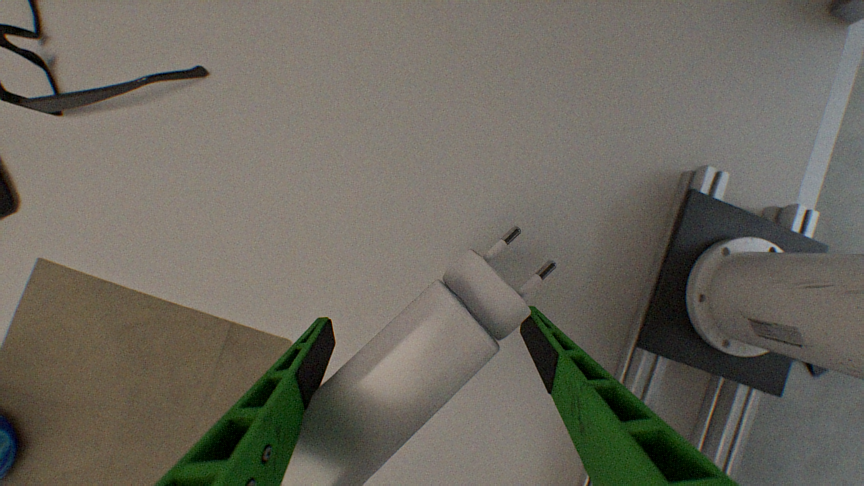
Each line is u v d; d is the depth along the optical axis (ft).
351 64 0.930
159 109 0.879
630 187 1.016
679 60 1.033
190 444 0.882
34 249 0.847
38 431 0.844
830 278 0.631
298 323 0.915
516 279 0.979
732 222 0.920
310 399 0.262
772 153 1.067
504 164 0.975
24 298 0.842
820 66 1.086
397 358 0.253
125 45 0.870
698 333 0.904
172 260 0.882
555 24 0.992
